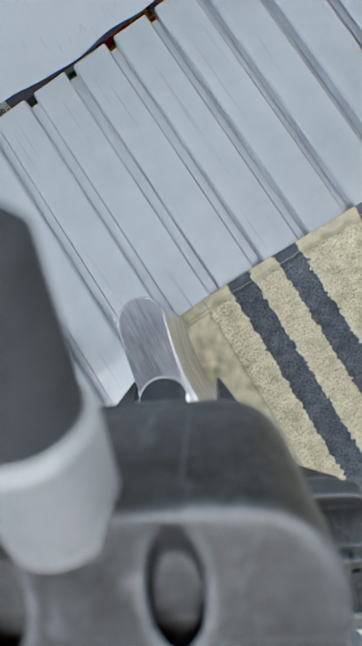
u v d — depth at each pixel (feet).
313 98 1.036
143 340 0.611
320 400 0.999
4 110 2.042
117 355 1.063
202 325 1.031
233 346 1.022
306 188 1.030
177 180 1.062
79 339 1.074
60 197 1.091
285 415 1.005
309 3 1.044
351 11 1.034
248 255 1.078
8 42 0.956
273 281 1.018
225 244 1.045
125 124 1.080
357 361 0.993
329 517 0.369
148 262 1.063
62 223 1.088
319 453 0.995
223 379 1.022
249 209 1.042
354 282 1.000
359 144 1.021
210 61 1.064
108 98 1.087
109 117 1.085
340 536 0.355
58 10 0.947
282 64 1.046
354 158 1.022
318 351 1.003
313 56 1.046
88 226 1.081
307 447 0.998
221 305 1.029
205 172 1.057
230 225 1.085
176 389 0.552
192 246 1.055
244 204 1.044
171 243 1.059
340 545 0.349
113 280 1.070
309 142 1.039
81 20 1.012
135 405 0.189
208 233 1.050
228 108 1.056
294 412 1.003
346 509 0.373
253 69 1.081
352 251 1.002
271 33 1.051
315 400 1.000
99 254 1.076
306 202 1.029
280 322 1.013
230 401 0.186
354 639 0.974
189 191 1.058
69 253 1.124
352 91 1.027
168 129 1.109
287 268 1.016
